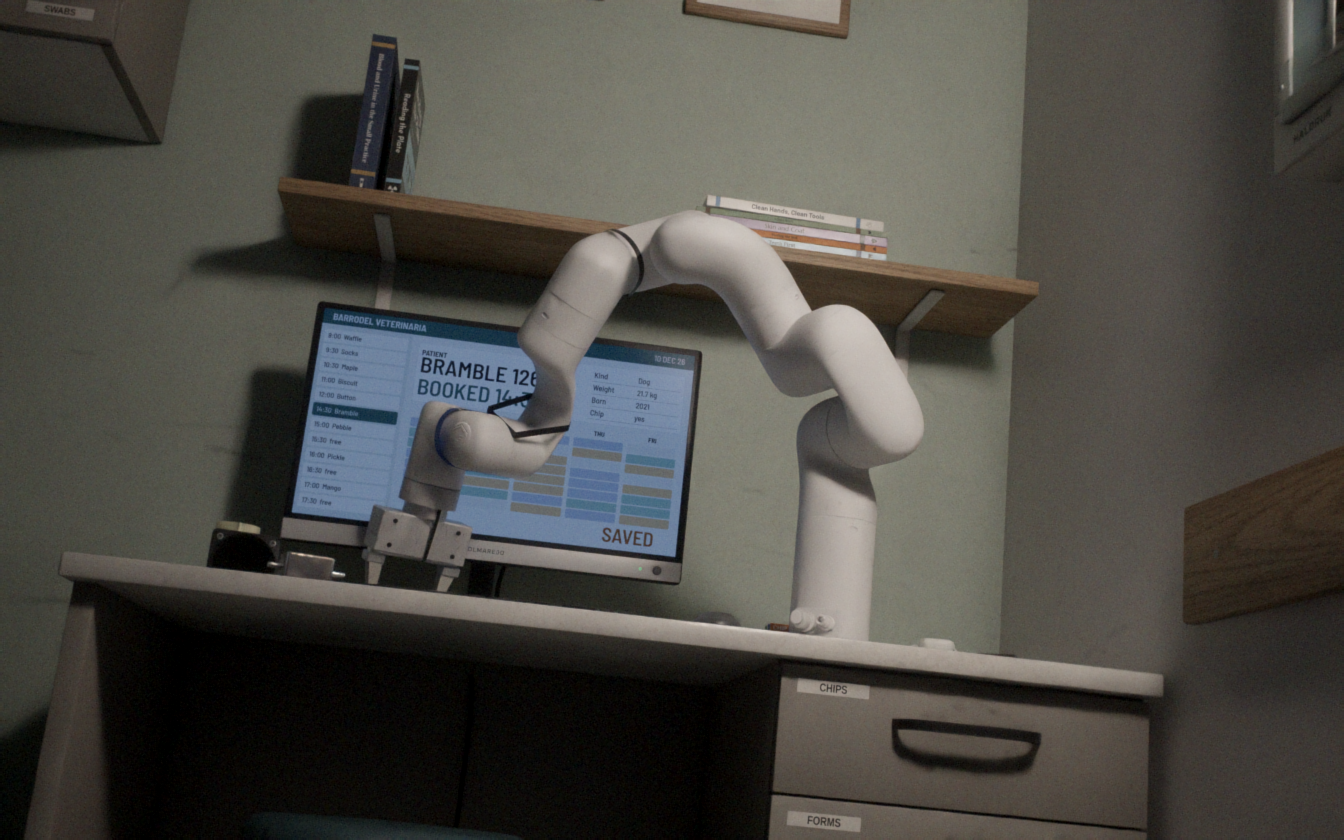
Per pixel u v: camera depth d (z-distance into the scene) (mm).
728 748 1913
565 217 2097
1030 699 1662
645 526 2056
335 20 2355
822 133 2421
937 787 1627
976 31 2500
